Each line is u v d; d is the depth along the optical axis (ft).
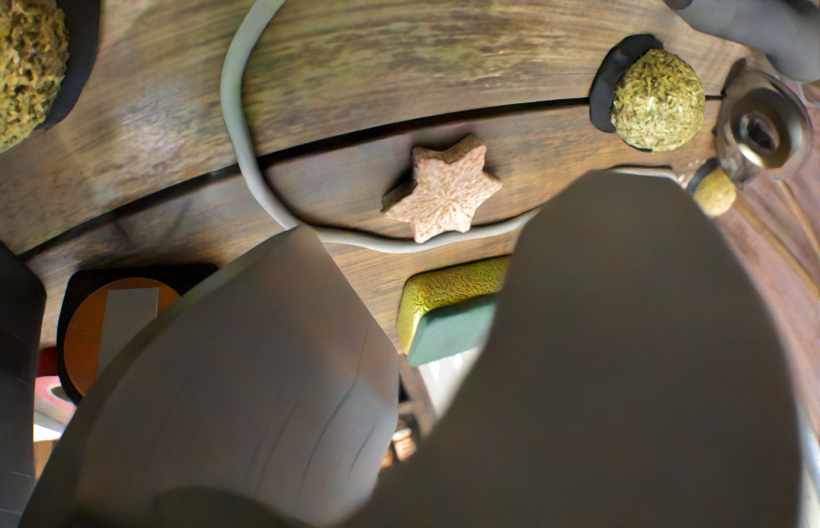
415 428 5.234
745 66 0.486
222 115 0.280
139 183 0.285
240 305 0.199
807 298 1.303
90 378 0.233
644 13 0.335
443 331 0.598
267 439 0.201
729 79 0.505
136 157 0.264
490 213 0.558
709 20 0.267
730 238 1.875
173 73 0.227
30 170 0.199
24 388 0.194
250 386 0.200
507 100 0.394
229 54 0.227
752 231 1.704
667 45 0.390
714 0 0.239
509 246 0.667
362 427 0.287
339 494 0.246
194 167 0.306
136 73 0.208
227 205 0.356
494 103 0.391
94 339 0.261
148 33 0.189
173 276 0.366
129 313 0.298
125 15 0.167
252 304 0.207
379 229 0.489
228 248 0.404
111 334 0.272
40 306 0.267
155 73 0.218
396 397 0.347
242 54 0.231
